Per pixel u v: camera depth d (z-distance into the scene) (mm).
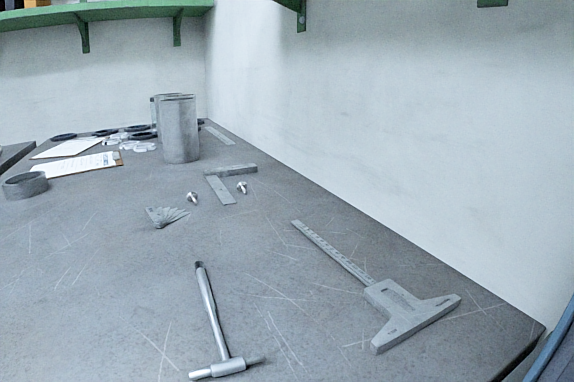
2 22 690
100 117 1100
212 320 236
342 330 239
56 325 220
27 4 687
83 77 1020
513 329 226
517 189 241
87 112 1070
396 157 372
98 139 924
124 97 1120
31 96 946
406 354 213
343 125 457
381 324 244
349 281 300
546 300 224
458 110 282
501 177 253
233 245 359
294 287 291
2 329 203
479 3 231
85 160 689
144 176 586
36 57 911
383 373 199
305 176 591
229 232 388
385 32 345
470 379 187
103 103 1089
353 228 401
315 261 332
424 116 322
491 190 265
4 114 913
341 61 432
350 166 460
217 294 278
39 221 395
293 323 247
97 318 235
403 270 315
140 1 841
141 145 802
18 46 865
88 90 1045
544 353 117
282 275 308
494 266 271
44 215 414
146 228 391
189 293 277
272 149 712
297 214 438
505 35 221
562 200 206
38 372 174
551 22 185
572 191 197
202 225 403
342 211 448
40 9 708
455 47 268
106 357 199
